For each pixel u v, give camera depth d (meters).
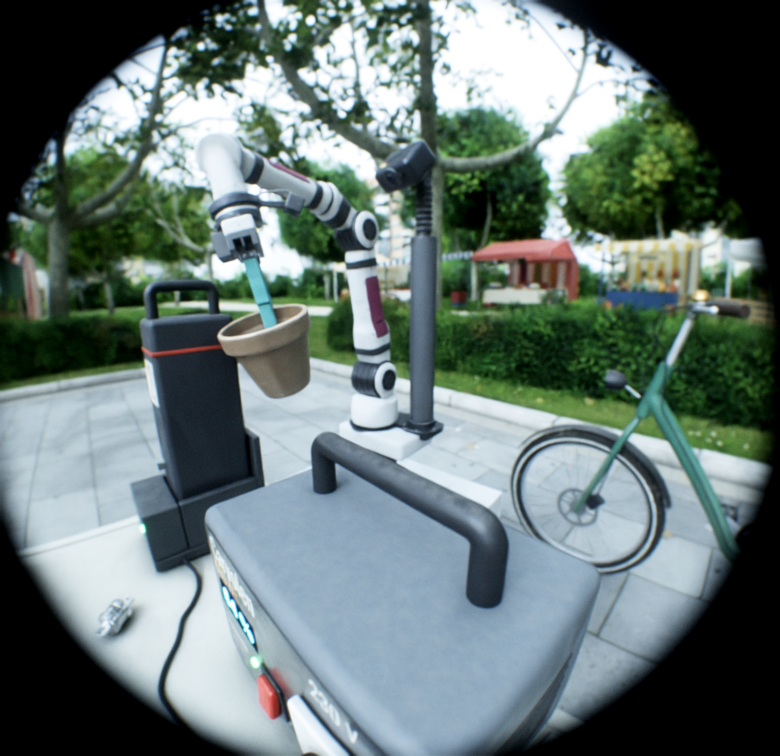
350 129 5.098
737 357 2.227
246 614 0.246
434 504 0.208
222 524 0.273
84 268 41.791
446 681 0.150
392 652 0.167
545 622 0.179
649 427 2.458
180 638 0.348
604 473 1.169
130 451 2.478
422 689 0.147
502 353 3.687
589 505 1.219
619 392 2.968
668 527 1.524
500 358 3.650
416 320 0.688
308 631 0.180
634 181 13.992
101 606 0.378
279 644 0.197
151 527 0.430
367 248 0.663
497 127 17.270
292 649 0.180
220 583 0.298
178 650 0.336
